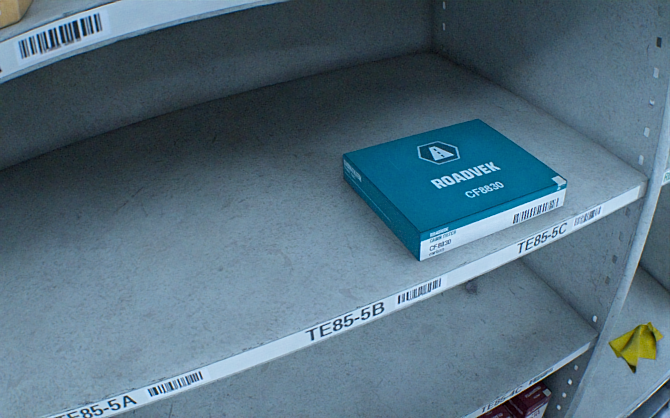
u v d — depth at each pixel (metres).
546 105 0.906
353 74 1.078
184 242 0.672
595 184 0.719
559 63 0.836
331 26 1.053
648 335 1.673
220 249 0.656
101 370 0.509
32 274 0.637
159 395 0.512
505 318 0.996
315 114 0.937
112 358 0.523
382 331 0.997
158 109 0.990
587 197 0.695
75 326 0.561
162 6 0.327
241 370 0.543
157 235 0.687
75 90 0.892
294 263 0.628
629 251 0.813
